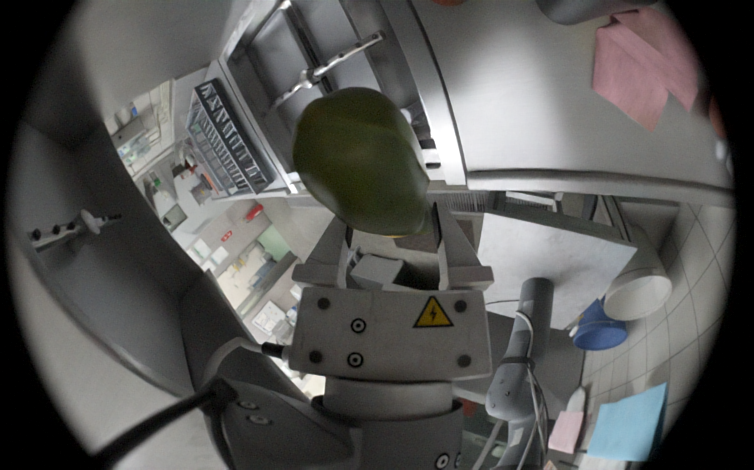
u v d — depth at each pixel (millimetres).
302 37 534
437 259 1900
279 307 4098
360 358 81
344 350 84
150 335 201
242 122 657
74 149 168
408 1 206
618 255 234
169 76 351
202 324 327
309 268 119
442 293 97
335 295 101
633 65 77
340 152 72
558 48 144
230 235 3304
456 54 234
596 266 283
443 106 304
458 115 300
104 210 275
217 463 57
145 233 384
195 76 524
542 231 334
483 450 626
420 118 604
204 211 2820
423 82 292
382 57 520
